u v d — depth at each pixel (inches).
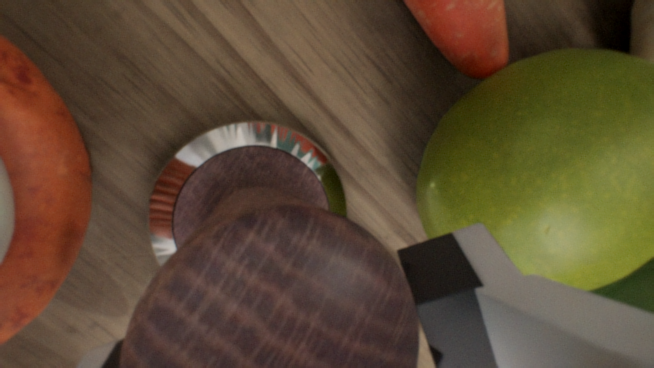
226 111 5.38
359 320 2.03
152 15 5.10
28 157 3.23
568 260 3.95
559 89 4.11
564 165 3.81
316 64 5.55
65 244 3.47
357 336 2.02
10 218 3.11
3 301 3.28
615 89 4.02
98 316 5.35
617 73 4.17
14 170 3.19
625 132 3.83
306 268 1.97
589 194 3.77
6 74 3.26
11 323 3.44
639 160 3.81
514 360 2.34
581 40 6.32
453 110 4.85
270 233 1.99
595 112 3.91
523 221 3.92
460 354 2.50
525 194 3.90
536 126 3.99
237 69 5.36
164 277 1.98
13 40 4.87
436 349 2.58
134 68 5.12
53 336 5.28
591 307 1.99
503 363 2.45
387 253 2.23
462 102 4.79
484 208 4.10
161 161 5.29
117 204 5.25
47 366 5.30
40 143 3.29
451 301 2.37
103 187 5.19
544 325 2.01
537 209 3.86
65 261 3.53
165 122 5.25
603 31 6.37
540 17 6.15
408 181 6.02
